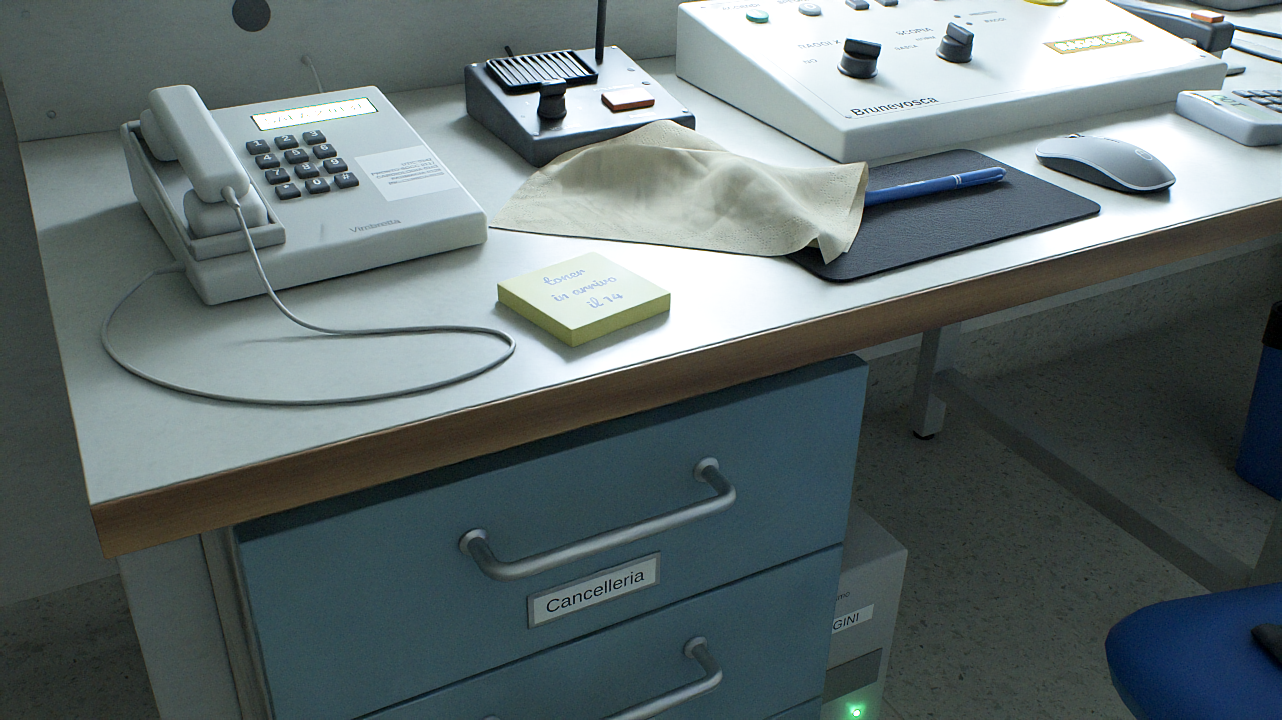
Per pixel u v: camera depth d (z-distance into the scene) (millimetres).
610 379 630
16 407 1295
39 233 775
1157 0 1434
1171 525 1513
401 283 719
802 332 685
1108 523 1740
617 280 700
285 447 562
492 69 965
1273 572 1368
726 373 670
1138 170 864
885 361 1971
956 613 1563
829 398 762
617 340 660
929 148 950
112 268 730
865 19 1086
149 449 559
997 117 970
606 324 662
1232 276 2370
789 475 779
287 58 995
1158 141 974
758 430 743
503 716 754
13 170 1180
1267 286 2442
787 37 1034
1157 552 1522
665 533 747
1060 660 1490
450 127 976
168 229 721
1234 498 1799
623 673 792
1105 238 796
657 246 773
